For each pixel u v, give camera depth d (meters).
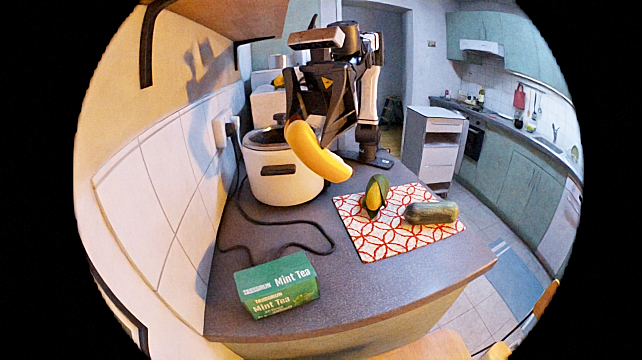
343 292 0.346
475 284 1.151
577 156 0.720
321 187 0.595
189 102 0.394
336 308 0.318
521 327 0.633
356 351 0.467
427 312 0.426
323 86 0.330
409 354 0.332
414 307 0.325
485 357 0.382
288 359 0.408
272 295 0.280
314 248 0.443
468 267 0.357
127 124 0.178
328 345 0.385
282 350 0.360
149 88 0.226
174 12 0.240
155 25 0.191
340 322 0.293
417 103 2.560
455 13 1.819
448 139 1.941
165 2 0.146
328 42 0.267
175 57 0.300
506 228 1.573
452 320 0.958
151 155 0.231
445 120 1.668
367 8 3.247
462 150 1.877
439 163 1.868
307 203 0.586
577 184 0.626
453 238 0.437
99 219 0.111
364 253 0.420
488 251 0.382
